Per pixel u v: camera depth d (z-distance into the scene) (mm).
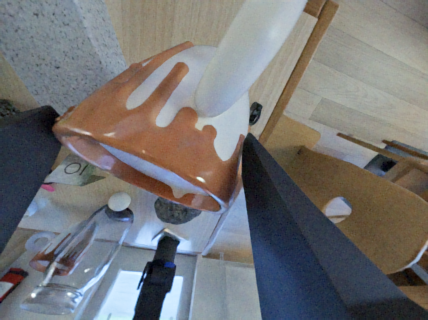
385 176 771
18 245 1399
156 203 301
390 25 736
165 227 406
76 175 250
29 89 167
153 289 290
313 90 898
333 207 1521
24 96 216
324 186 479
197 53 64
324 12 171
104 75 160
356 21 726
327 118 996
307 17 173
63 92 169
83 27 138
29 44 145
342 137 1018
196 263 1923
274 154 621
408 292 550
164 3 165
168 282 311
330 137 1076
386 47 785
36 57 150
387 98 930
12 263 1389
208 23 175
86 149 63
